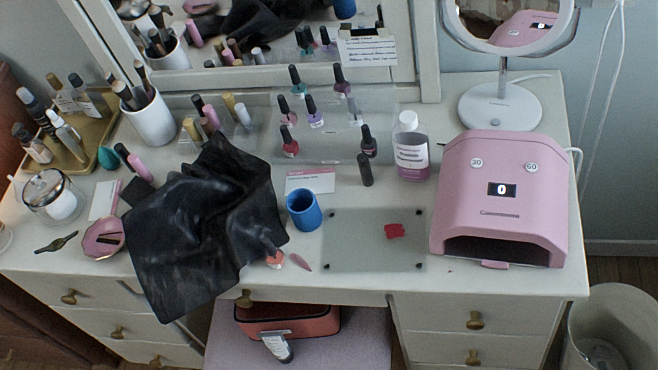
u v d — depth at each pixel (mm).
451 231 820
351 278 895
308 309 1208
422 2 885
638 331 1341
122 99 1087
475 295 852
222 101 1151
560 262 820
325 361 1140
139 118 1067
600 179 1350
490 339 1037
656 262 1583
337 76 985
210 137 1051
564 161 876
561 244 794
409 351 1147
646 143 1224
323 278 904
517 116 996
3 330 1377
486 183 833
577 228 872
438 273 873
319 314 1084
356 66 1022
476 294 849
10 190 1148
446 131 1029
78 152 1123
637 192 1373
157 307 938
